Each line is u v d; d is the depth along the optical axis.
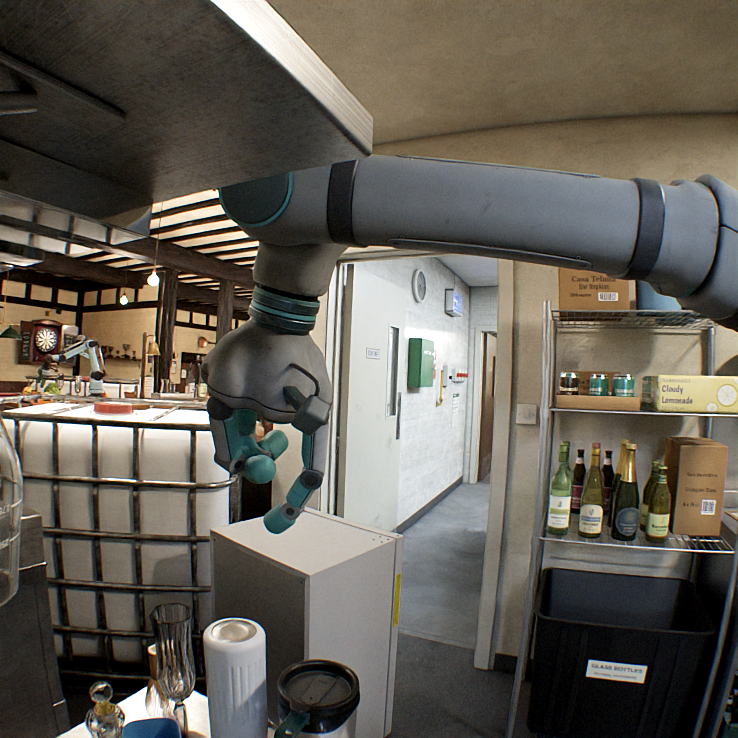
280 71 0.135
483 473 6.170
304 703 0.393
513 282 2.008
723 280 0.233
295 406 0.339
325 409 0.322
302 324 0.384
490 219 0.260
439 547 3.592
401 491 3.897
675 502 1.365
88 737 0.445
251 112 0.159
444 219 0.266
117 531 1.573
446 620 2.404
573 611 1.713
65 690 1.447
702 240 0.229
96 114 0.146
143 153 0.189
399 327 3.187
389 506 3.094
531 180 0.254
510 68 1.598
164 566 1.610
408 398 3.999
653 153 1.762
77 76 0.127
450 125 2.085
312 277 0.367
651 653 1.216
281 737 0.356
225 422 0.370
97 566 1.524
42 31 0.102
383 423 2.962
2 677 0.623
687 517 1.341
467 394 6.013
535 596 1.825
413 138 2.241
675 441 1.455
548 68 1.565
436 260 4.704
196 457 1.670
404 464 3.947
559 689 1.334
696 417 1.646
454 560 3.314
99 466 1.580
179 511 1.637
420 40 1.482
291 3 1.304
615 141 1.835
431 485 4.697
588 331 1.859
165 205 4.369
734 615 1.127
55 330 8.092
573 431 1.859
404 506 3.976
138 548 1.570
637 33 1.281
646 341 1.754
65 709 0.727
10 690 0.631
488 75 1.660
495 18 1.330
